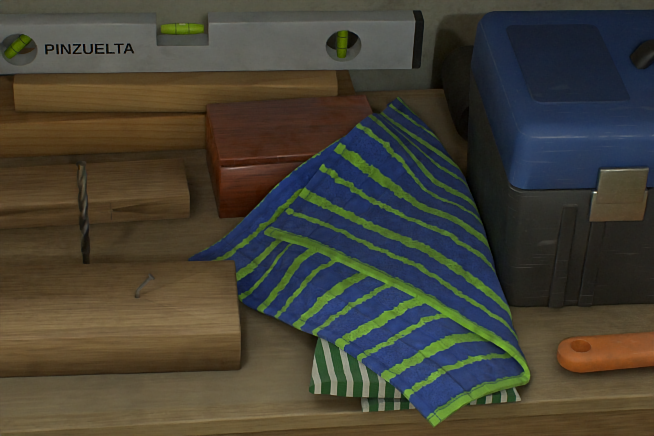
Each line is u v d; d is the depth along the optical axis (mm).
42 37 1540
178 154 1584
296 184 1478
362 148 1477
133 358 1313
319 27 1561
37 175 1499
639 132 1318
